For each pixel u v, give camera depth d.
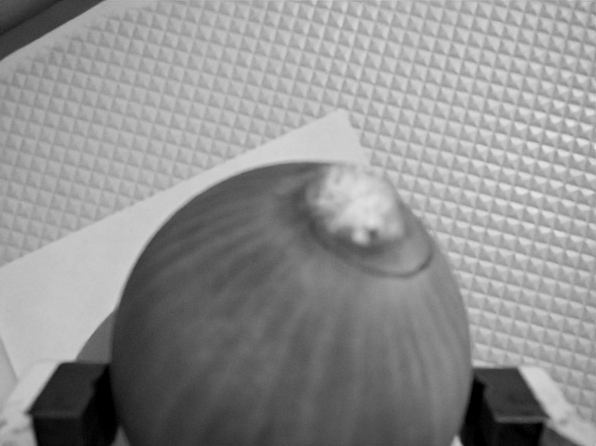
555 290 0.142
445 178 0.145
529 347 0.142
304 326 0.070
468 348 0.088
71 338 0.145
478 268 0.143
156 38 0.149
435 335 0.078
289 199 0.074
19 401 0.088
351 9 0.148
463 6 0.148
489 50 0.147
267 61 0.148
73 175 0.148
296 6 0.149
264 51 0.148
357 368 0.071
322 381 0.070
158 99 0.148
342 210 0.071
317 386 0.070
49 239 0.147
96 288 0.145
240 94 0.148
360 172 0.076
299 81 0.148
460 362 0.083
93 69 0.149
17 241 0.147
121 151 0.148
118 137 0.148
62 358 0.145
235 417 0.071
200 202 0.087
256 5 0.149
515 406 0.090
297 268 0.071
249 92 0.148
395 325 0.073
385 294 0.073
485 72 0.146
